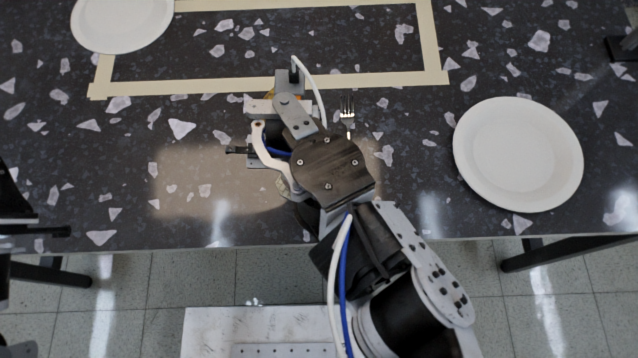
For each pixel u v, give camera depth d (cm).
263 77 77.8
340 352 26.2
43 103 76.9
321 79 77.3
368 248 29.8
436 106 74.4
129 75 78.8
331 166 32.8
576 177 66.5
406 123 73.2
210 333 83.0
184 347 82.1
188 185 69.8
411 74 77.2
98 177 70.8
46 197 69.6
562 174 67.5
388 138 72.2
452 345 26.1
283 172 34.4
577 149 68.4
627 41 75.8
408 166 70.1
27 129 74.8
